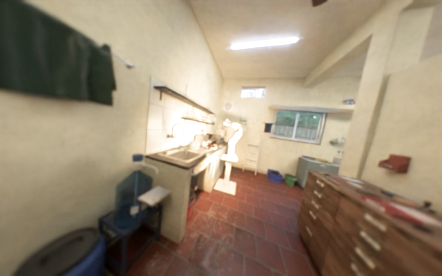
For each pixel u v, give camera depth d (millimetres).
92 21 641
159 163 1055
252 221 1408
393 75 1004
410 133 842
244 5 1354
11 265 517
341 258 741
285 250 1104
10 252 509
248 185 2344
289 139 2918
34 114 514
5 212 484
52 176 590
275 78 2940
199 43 1779
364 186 892
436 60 774
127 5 789
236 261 954
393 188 886
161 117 1246
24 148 503
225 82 3405
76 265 504
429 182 723
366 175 1091
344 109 2223
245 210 1588
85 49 575
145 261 871
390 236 530
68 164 638
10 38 406
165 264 870
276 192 2214
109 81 686
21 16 419
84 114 668
